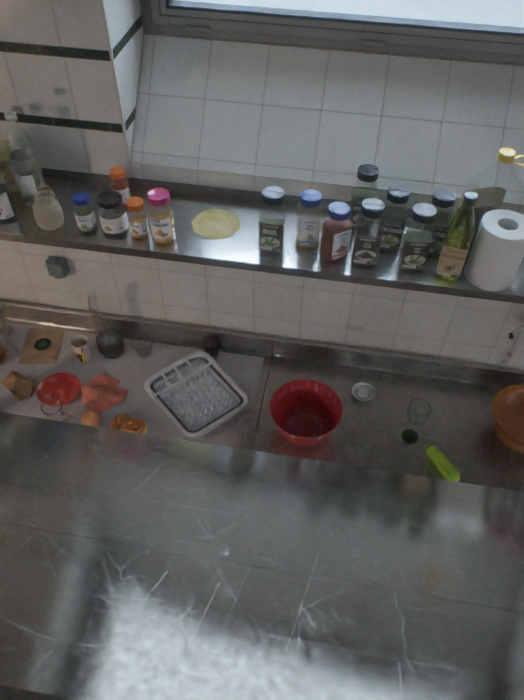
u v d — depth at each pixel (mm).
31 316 2790
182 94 2092
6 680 300
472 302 2341
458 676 348
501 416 2408
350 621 392
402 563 488
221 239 2010
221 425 2452
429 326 2473
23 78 1963
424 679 342
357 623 391
